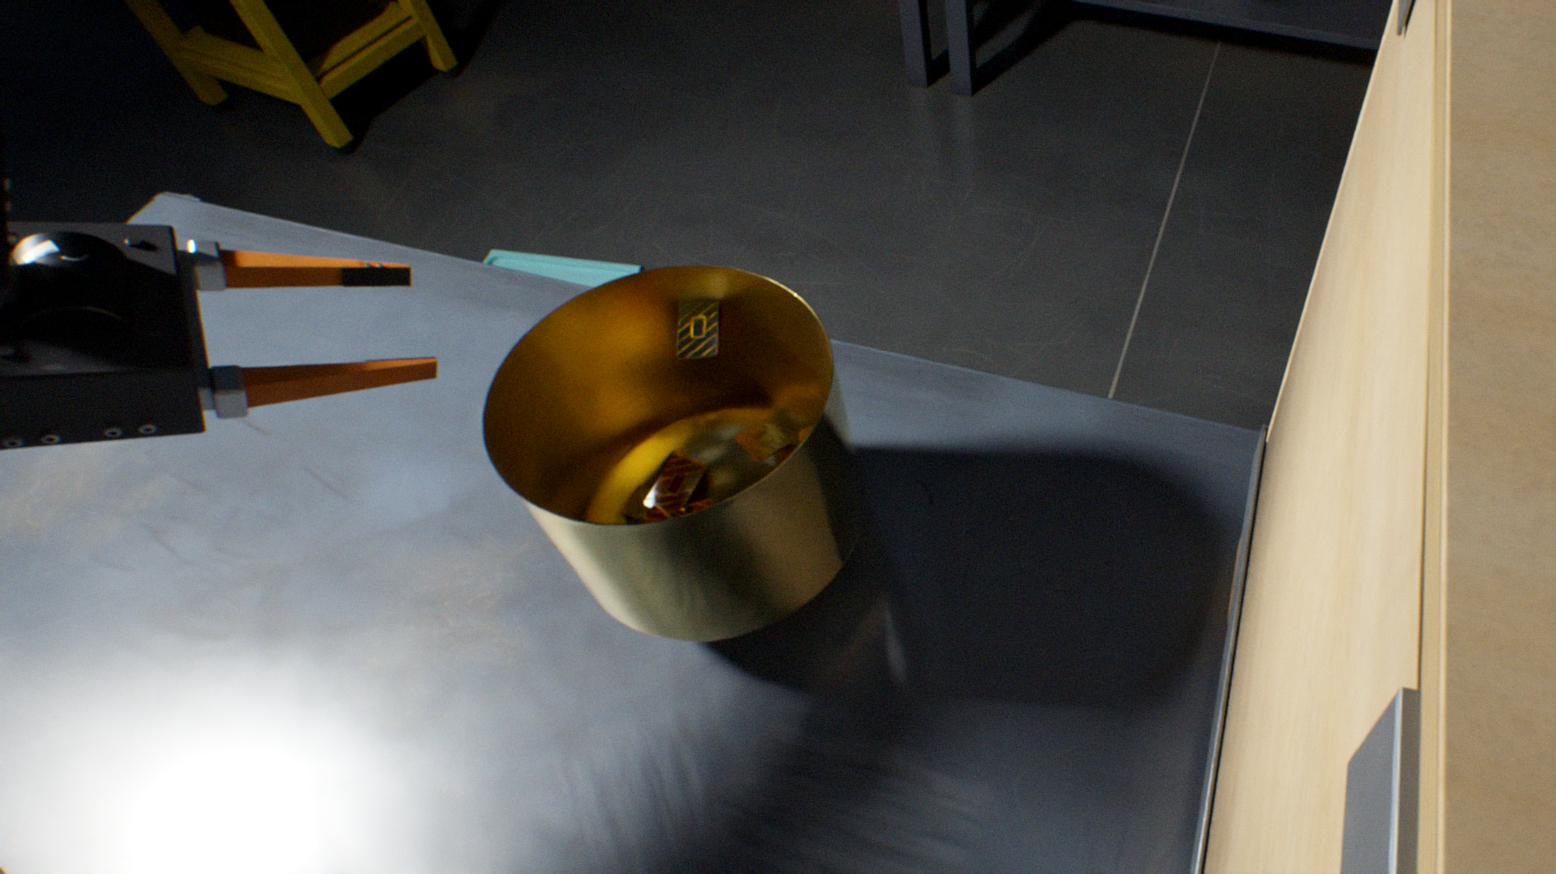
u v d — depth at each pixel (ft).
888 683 2.235
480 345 2.804
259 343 2.788
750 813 2.059
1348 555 0.915
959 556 2.435
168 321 1.554
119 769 2.081
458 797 2.064
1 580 2.333
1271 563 1.603
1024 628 2.324
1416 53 1.117
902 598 2.363
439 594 2.340
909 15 6.610
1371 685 0.716
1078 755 2.148
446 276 2.963
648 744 2.140
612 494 2.353
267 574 2.360
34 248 1.482
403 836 2.015
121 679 2.197
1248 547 2.085
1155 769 2.134
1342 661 0.842
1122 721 2.196
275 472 2.532
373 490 2.507
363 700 2.182
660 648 2.272
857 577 2.394
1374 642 0.734
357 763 2.100
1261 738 1.285
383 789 2.070
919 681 2.240
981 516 2.506
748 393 2.447
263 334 2.808
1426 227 0.853
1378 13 6.544
